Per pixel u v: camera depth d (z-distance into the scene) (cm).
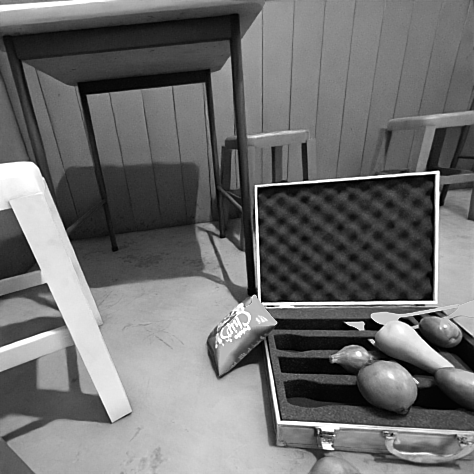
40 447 46.3
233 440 44.2
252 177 103.8
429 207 60.8
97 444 45.8
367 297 64.6
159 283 95.6
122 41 57.4
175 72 100.5
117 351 66.1
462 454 36.7
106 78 98.3
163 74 100.5
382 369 39.9
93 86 100.3
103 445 45.6
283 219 66.2
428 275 62.5
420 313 59.3
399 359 47.6
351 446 40.6
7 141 116.7
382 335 48.3
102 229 151.9
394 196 61.9
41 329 77.5
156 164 141.8
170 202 150.7
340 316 61.3
